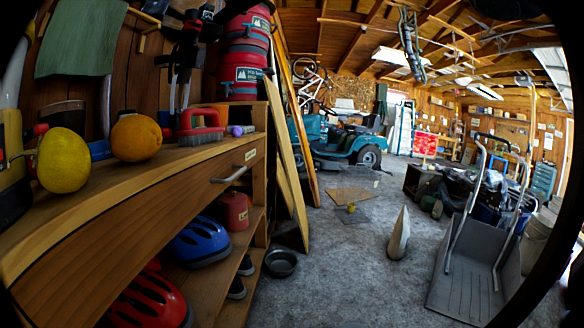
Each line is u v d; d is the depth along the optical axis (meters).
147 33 0.350
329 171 2.857
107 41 0.197
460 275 0.713
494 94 2.503
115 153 0.175
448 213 1.514
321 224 1.368
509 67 1.259
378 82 5.235
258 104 0.749
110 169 0.171
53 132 0.059
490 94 2.679
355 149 2.664
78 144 0.088
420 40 3.107
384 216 1.498
